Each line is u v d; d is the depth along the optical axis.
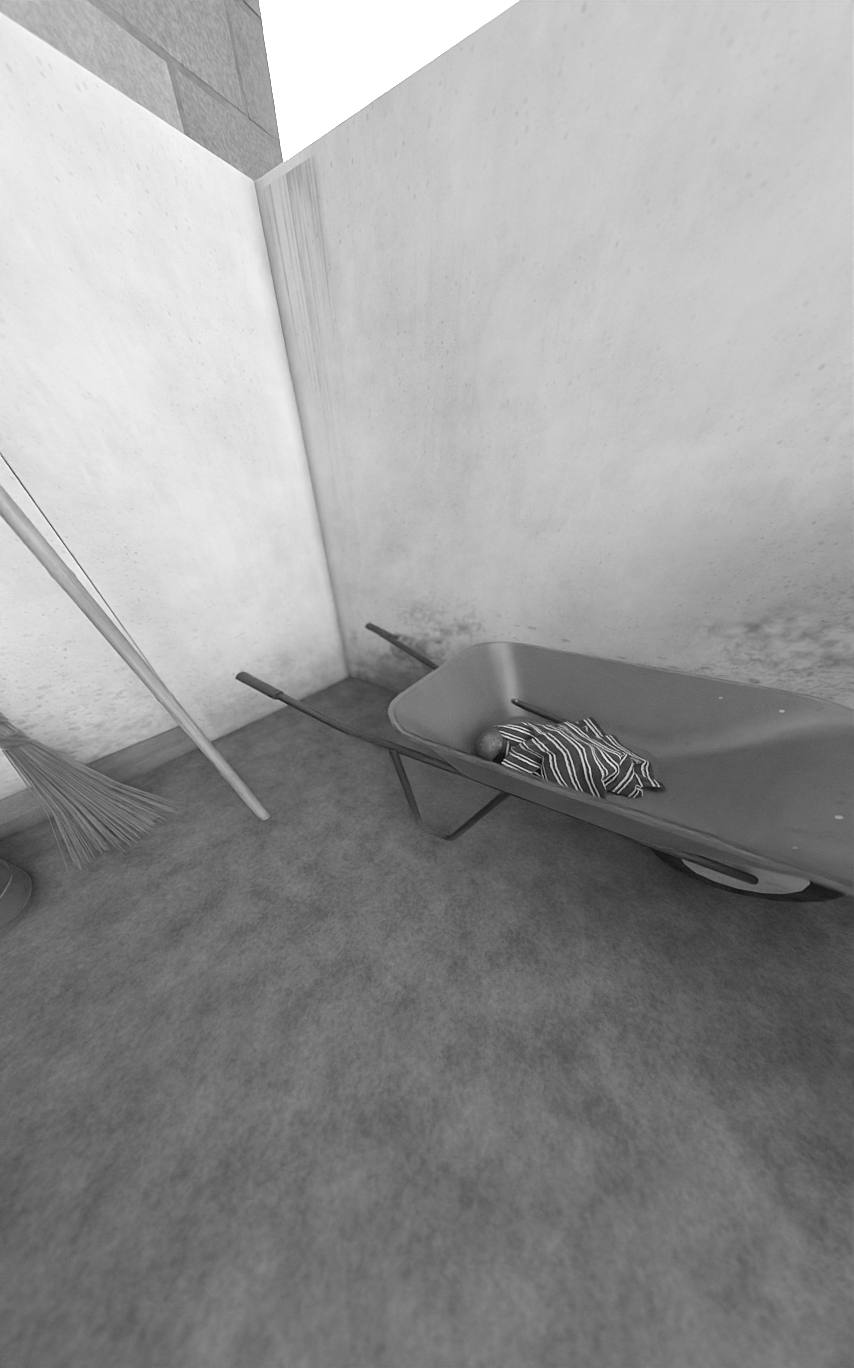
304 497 1.228
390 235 0.729
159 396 0.833
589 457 0.773
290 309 0.922
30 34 0.543
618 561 0.864
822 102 0.439
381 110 0.635
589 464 0.780
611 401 0.701
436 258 0.713
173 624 1.080
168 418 0.863
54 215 0.626
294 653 1.507
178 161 0.704
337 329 0.890
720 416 0.637
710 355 0.602
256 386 0.974
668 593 0.848
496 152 0.595
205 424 0.924
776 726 0.773
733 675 0.879
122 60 0.674
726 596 0.790
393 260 0.751
